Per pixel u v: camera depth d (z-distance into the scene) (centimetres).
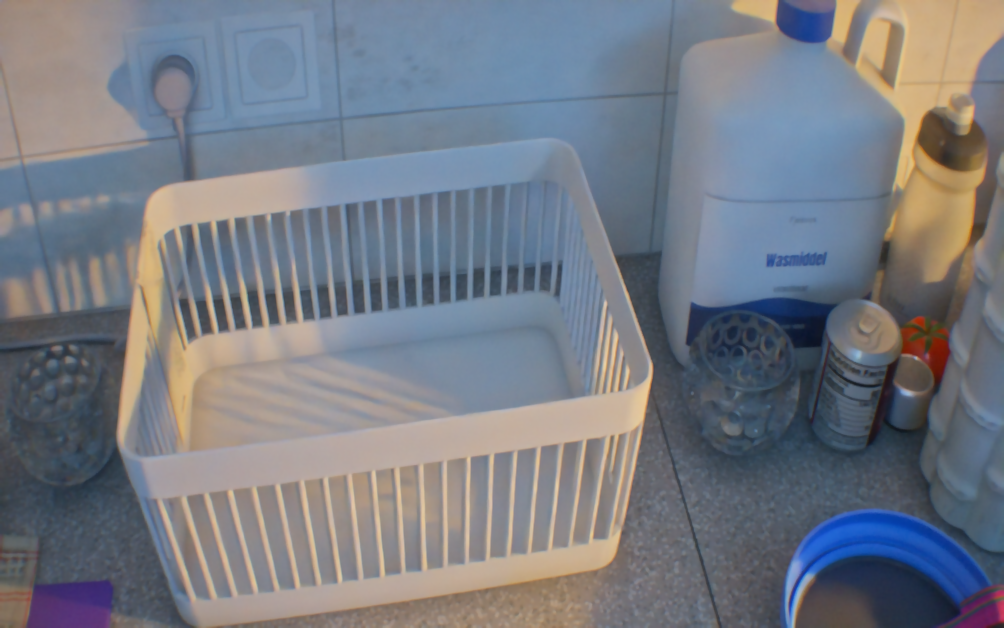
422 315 93.3
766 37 82.2
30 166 88.0
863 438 84.6
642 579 77.6
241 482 65.5
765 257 84.6
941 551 76.1
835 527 77.3
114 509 81.1
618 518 76.5
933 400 82.4
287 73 87.6
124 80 85.3
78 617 73.6
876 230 84.4
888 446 86.4
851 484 83.6
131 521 80.4
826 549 77.5
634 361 72.0
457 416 65.8
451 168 86.5
